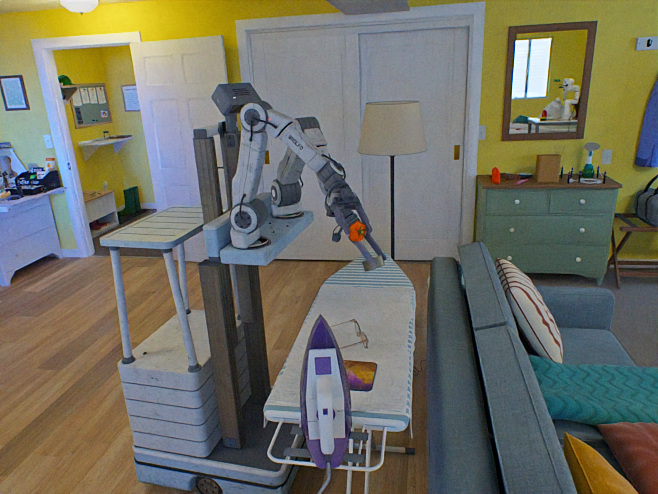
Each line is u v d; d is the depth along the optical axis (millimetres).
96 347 3396
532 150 4089
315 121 1737
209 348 2079
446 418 1317
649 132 3790
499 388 1334
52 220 5098
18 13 4497
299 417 1202
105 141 6361
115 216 6298
